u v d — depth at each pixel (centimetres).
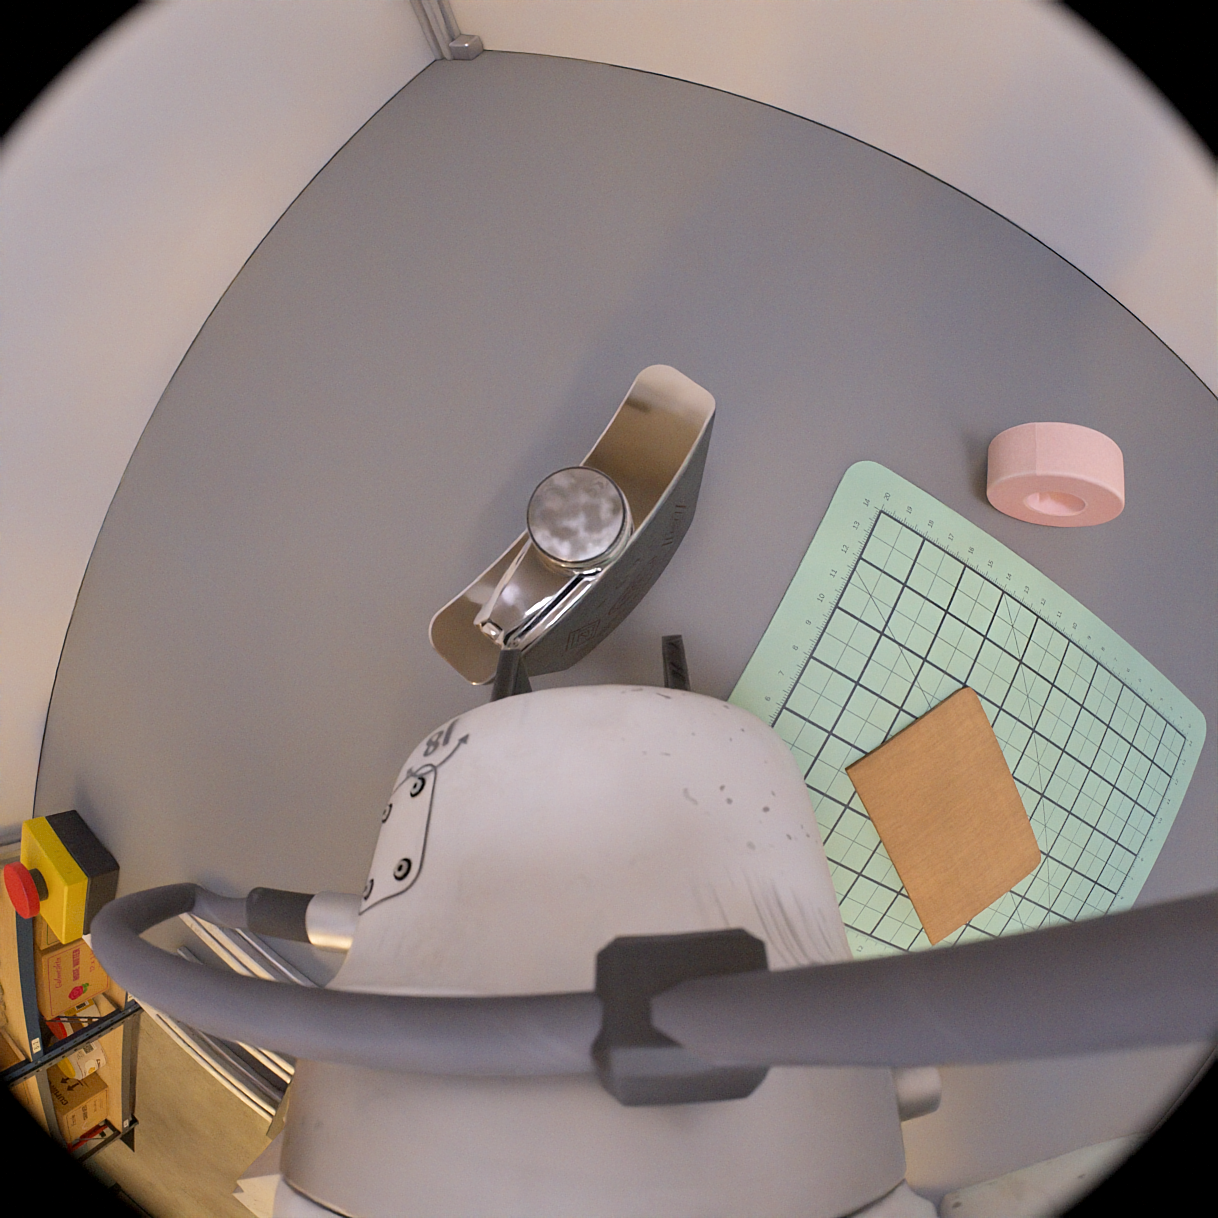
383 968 5.4
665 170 26.8
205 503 28.4
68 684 29.3
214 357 29.4
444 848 6.7
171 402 29.6
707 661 24.5
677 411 13.1
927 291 24.5
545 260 27.0
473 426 26.6
